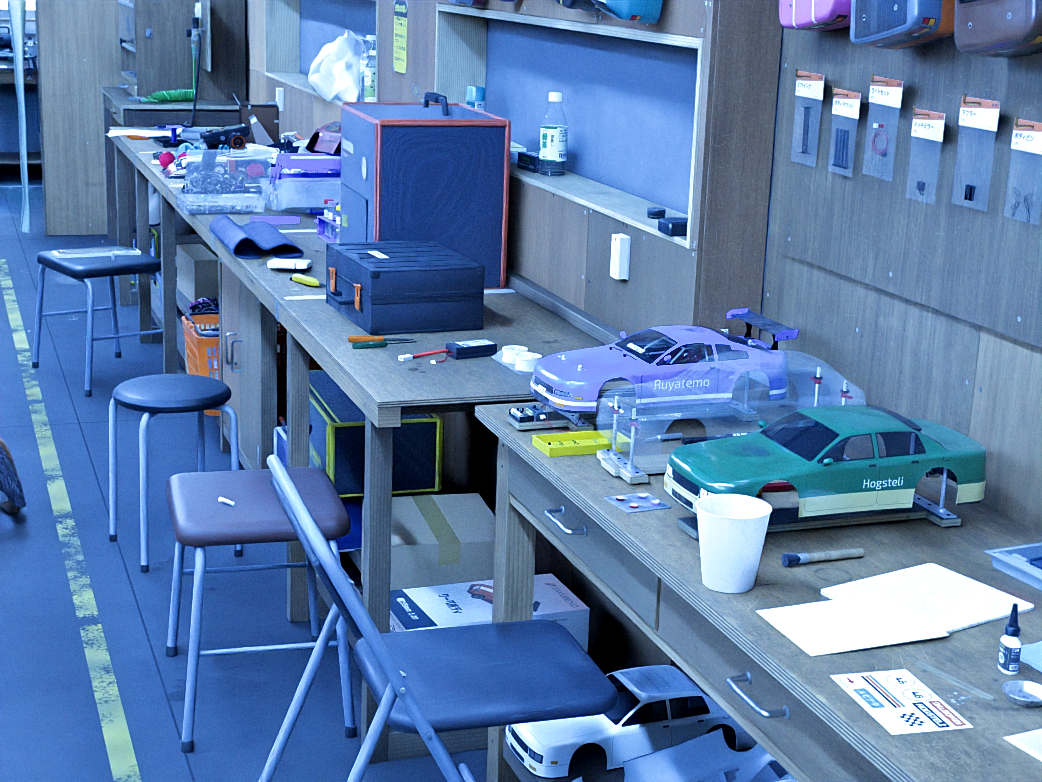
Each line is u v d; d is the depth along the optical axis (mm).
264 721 3418
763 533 2128
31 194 10322
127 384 4269
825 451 2304
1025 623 2078
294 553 3880
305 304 3784
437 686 2548
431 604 3432
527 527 2983
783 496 2538
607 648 3659
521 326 3639
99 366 6219
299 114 6439
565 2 3458
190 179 5384
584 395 2782
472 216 3973
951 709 1826
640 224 3358
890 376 2780
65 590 4069
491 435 4365
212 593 4082
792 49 3040
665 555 2267
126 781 3156
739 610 2084
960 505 2526
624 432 2851
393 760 3271
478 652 2677
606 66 3863
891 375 2777
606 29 3474
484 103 4560
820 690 1863
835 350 2947
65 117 8778
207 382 4313
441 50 4644
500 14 4111
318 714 3458
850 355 2899
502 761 3090
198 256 6894
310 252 4434
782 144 3093
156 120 7897
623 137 3789
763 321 3000
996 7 2278
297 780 3182
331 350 3358
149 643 3779
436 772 3231
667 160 3568
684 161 3487
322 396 4133
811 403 3039
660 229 3234
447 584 3614
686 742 2808
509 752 3046
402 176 3896
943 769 1690
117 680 3585
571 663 2649
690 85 3441
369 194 3944
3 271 7918
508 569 2992
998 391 2498
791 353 3101
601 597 3677
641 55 3670
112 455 4347
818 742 1918
